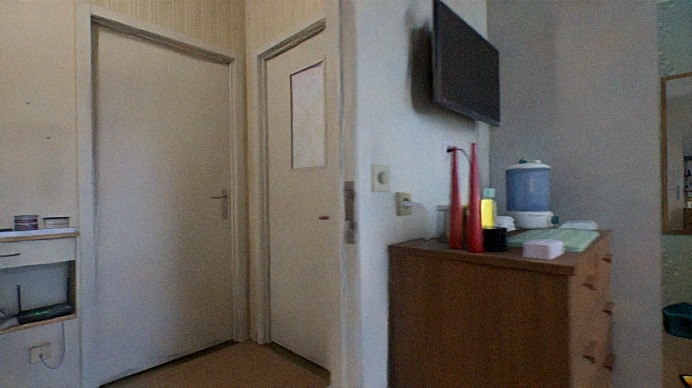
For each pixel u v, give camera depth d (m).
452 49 1.083
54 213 1.646
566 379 0.678
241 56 2.389
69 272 1.658
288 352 2.186
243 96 2.410
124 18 1.863
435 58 1.025
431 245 0.953
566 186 1.393
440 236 0.988
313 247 2.024
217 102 2.328
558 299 0.686
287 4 2.079
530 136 1.486
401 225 1.059
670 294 2.612
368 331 0.914
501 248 0.831
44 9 1.628
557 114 1.413
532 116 1.479
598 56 1.314
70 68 1.698
